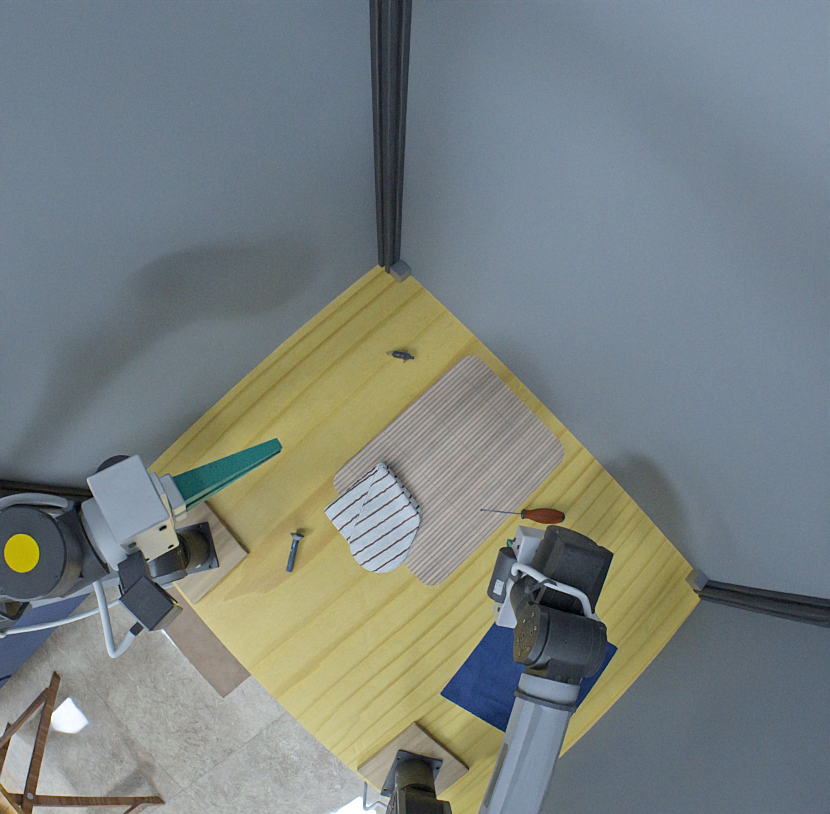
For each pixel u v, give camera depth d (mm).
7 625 396
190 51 257
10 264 273
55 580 213
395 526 724
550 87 307
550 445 770
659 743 513
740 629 570
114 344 452
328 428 765
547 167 383
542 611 366
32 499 263
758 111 195
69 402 453
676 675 611
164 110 285
